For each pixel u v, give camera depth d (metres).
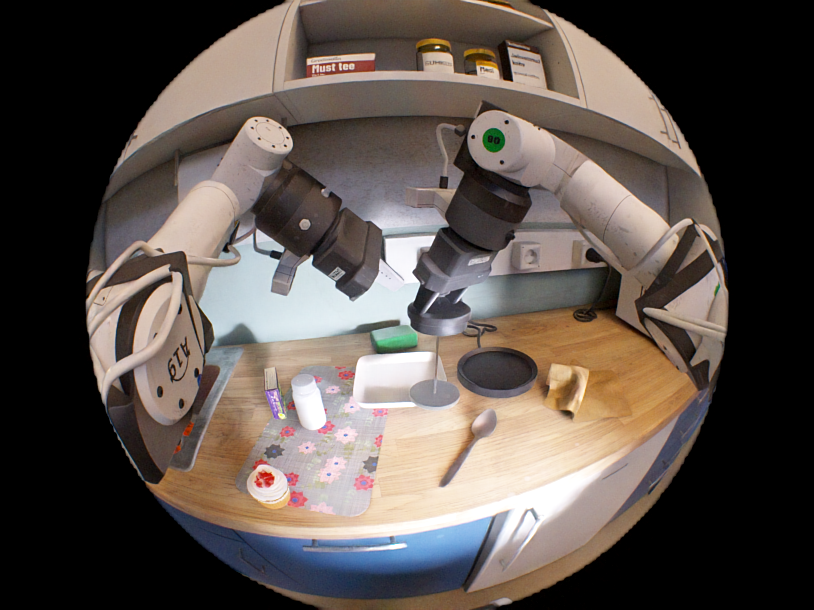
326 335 0.922
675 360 0.190
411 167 0.806
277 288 0.398
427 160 0.806
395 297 0.920
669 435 0.581
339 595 0.603
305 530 0.345
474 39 0.626
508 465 0.449
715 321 0.145
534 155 0.288
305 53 0.582
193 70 0.328
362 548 0.380
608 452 0.422
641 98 0.487
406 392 0.647
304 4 0.334
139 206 0.670
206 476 0.400
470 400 0.622
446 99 0.575
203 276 0.212
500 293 0.973
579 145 0.850
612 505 0.616
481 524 0.470
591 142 0.852
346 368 0.755
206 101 0.378
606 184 0.251
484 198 0.333
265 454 0.479
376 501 0.401
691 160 0.575
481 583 0.660
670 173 0.903
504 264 0.882
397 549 0.463
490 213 0.340
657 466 0.671
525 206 0.337
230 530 0.395
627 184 0.924
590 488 0.493
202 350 0.166
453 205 0.371
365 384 0.675
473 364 0.719
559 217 0.923
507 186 0.327
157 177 0.660
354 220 0.404
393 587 0.578
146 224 0.698
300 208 0.326
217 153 0.557
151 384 0.105
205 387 0.773
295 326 0.897
